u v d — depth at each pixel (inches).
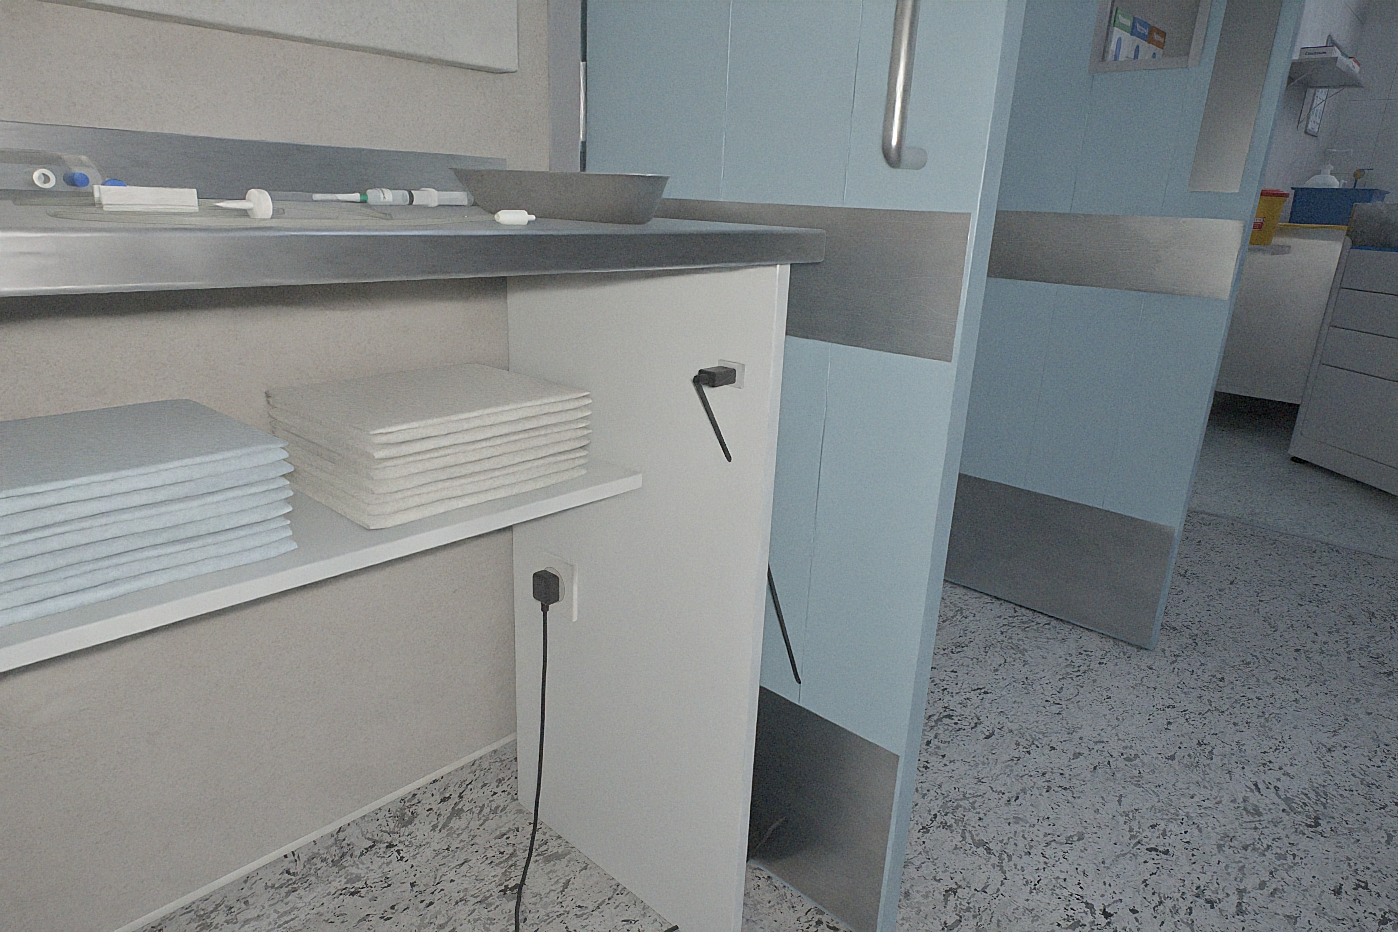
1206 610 85.75
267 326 38.22
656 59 43.44
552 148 46.48
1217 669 74.71
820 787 45.35
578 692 47.88
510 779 55.43
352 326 41.03
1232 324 154.51
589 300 40.93
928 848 52.46
